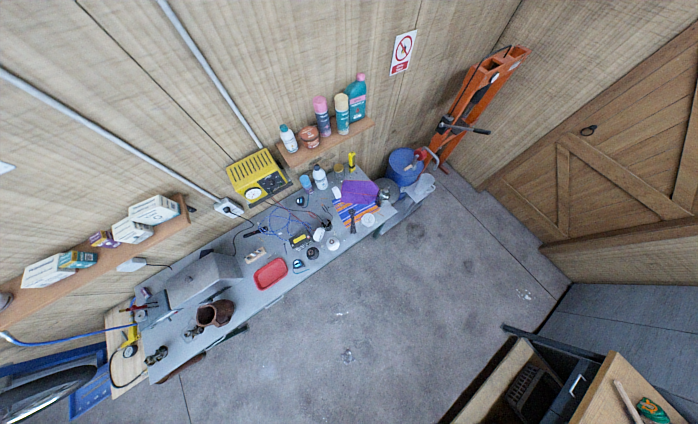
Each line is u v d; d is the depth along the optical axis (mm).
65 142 465
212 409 1457
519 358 1477
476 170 2260
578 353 1113
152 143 596
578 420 836
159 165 647
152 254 978
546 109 1390
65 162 494
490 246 2096
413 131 1822
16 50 329
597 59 1055
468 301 1845
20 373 829
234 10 477
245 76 617
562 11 1068
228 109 666
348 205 1335
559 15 1086
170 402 1468
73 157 497
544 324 1747
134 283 1064
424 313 1798
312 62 718
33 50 340
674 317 1069
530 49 1283
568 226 1785
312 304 1827
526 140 1623
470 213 2277
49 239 611
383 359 1632
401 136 1748
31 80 364
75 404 1004
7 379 779
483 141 1982
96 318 1089
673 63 909
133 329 1043
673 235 1140
